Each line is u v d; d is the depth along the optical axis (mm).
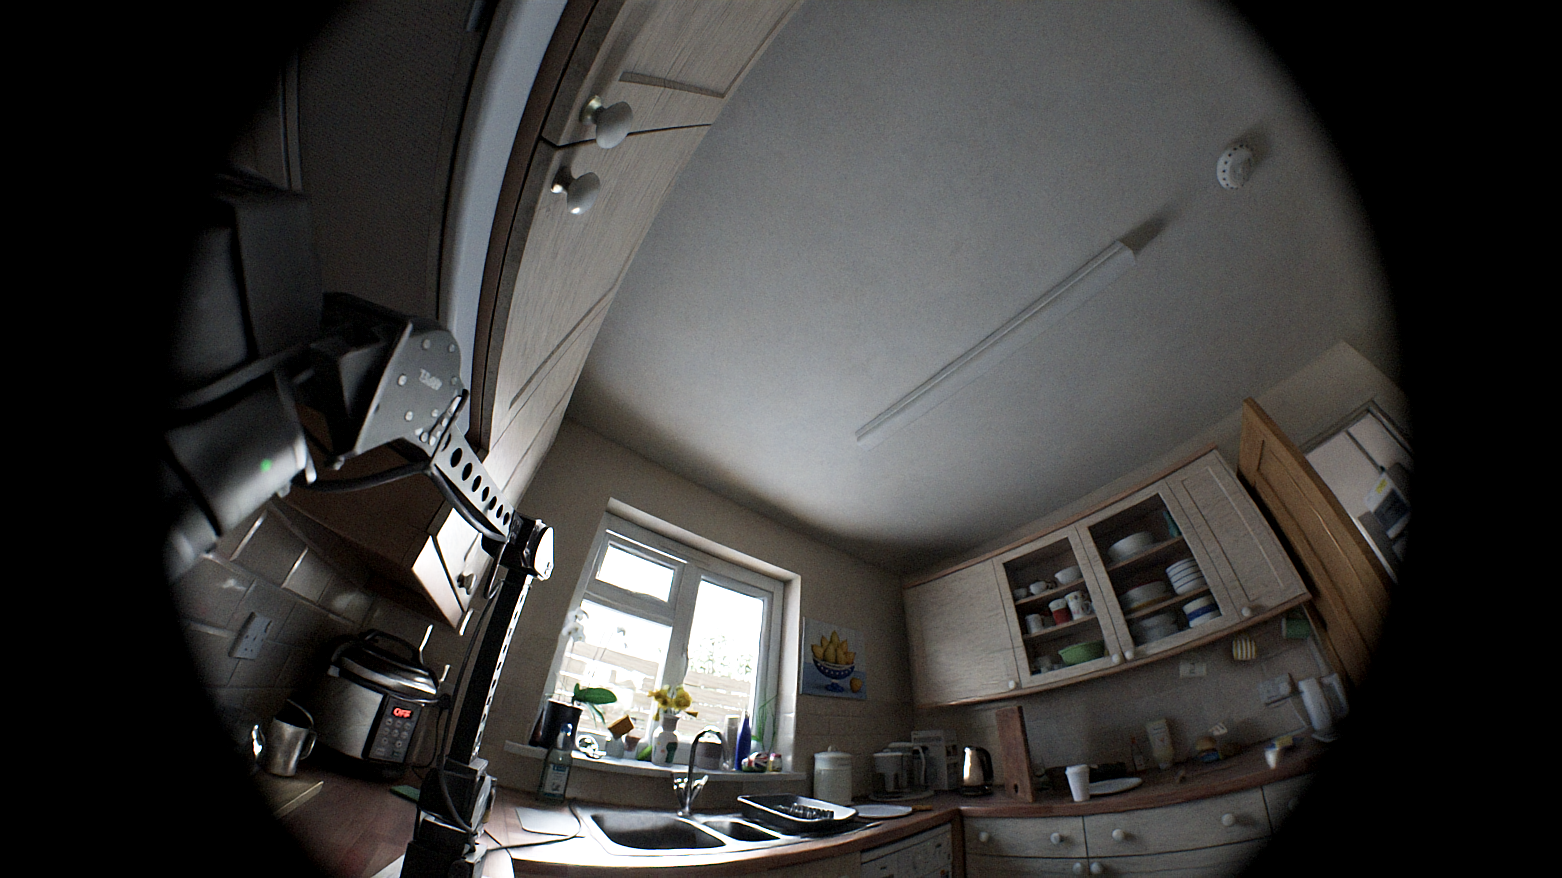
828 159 829
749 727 1447
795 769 1381
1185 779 640
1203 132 551
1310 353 915
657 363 1365
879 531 2207
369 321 119
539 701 975
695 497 1883
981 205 868
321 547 465
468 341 321
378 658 558
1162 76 495
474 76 140
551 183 241
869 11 555
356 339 113
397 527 365
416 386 138
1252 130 485
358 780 384
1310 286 721
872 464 1733
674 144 478
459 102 148
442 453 209
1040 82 604
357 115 134
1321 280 685
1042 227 880
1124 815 680
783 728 1552
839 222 954
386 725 488
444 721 749
